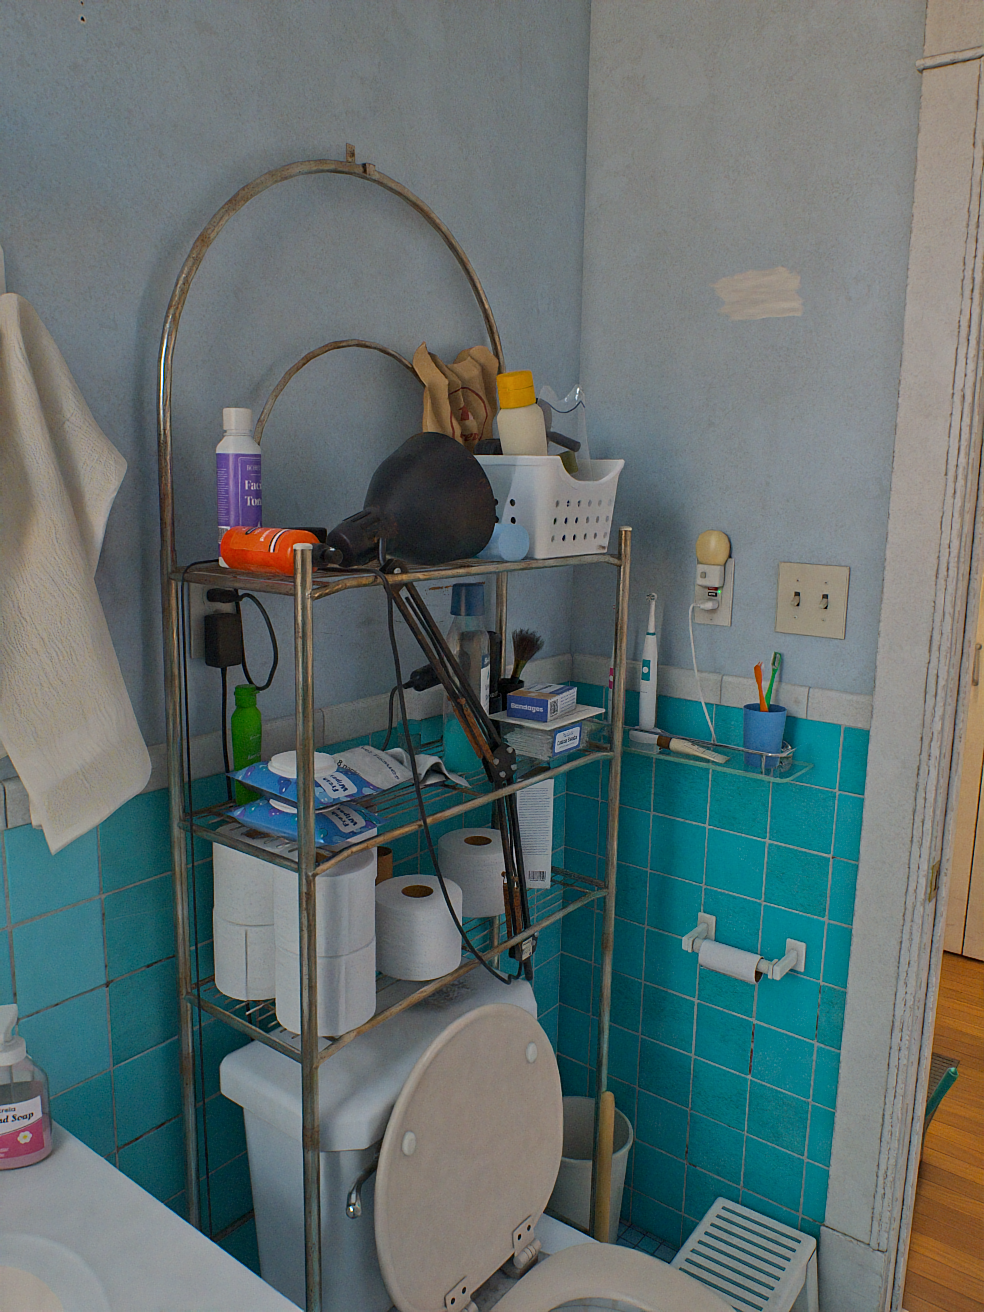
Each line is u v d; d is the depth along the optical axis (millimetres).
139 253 1115
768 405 1620
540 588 1812
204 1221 1348
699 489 1712
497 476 1359
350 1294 1220
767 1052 1753
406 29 1391
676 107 1653
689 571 1742
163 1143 1278
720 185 1624
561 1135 1431
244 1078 1229
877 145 1470
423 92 1432
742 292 1623
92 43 1042
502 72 1562
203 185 1168
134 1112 1237
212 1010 1210
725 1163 1832
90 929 1159
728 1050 1800
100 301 1086
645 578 1797
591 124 1752
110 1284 864
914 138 1438
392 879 1358
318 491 1367
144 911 1215
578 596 1889
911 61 1427
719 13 1589
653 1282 1313
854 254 1509
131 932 1204
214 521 1239
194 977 1287
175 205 1143
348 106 1326
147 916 1220
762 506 1647
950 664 1490
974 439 1432
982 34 1350
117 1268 882
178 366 1172
